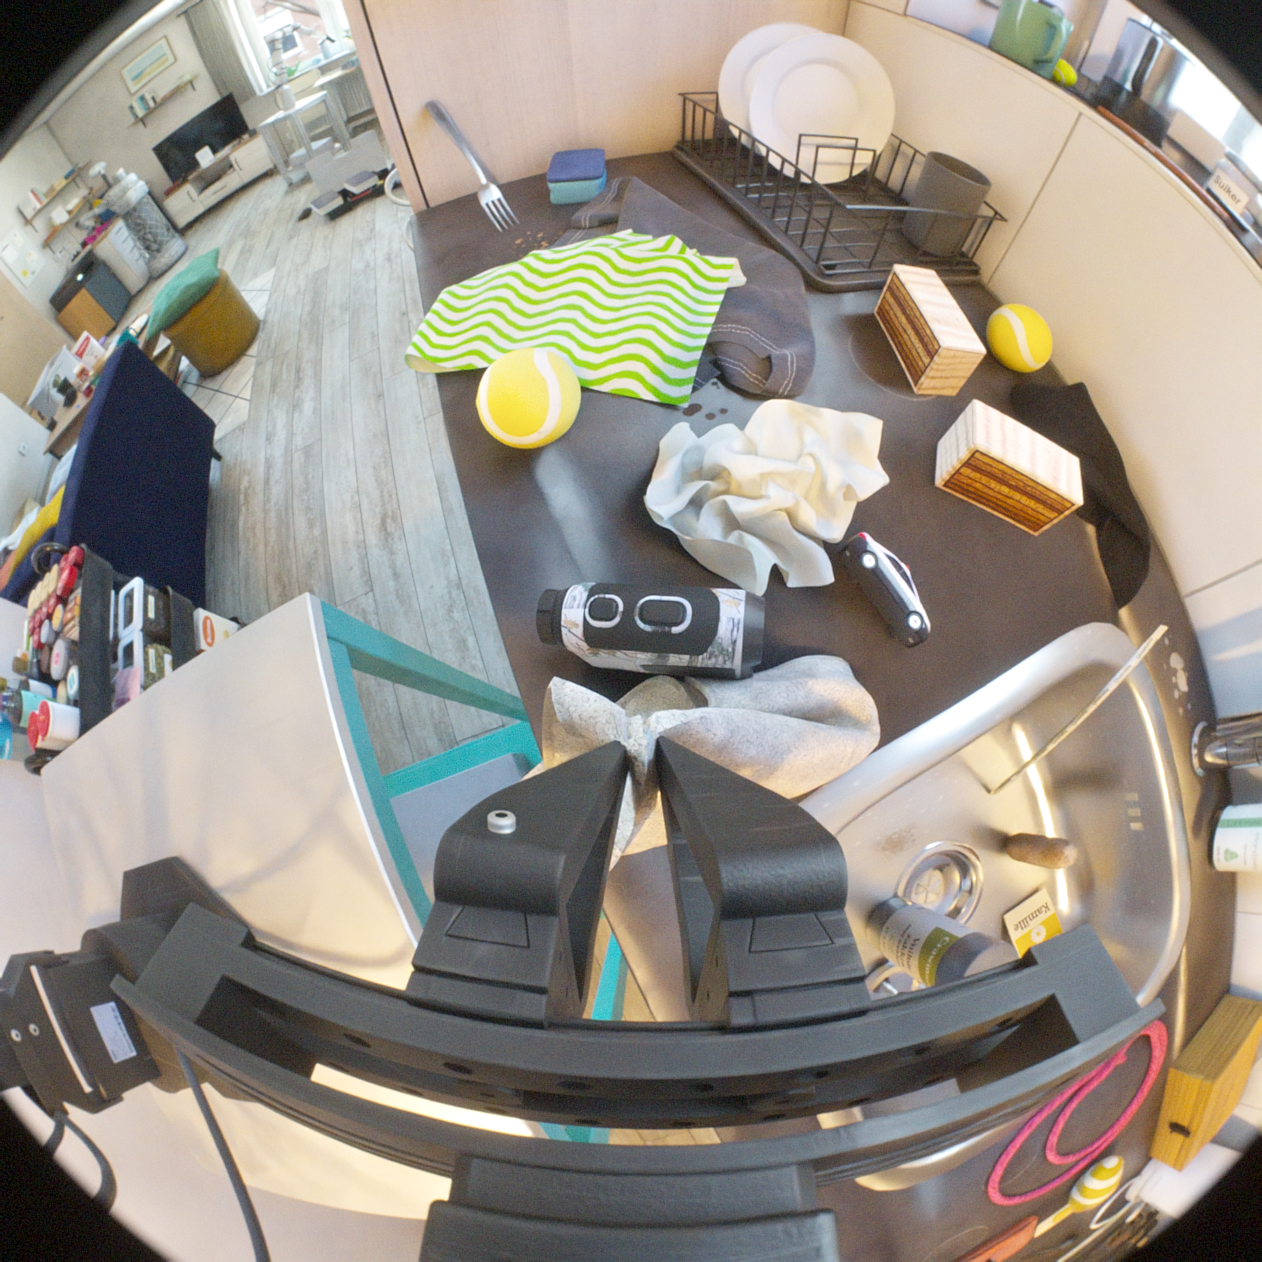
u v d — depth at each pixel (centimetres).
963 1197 15.1
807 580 30.1
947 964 25.5
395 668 39.0
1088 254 25.4
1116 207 19.2
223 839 22.9
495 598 30.2
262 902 22.0
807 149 38.1
